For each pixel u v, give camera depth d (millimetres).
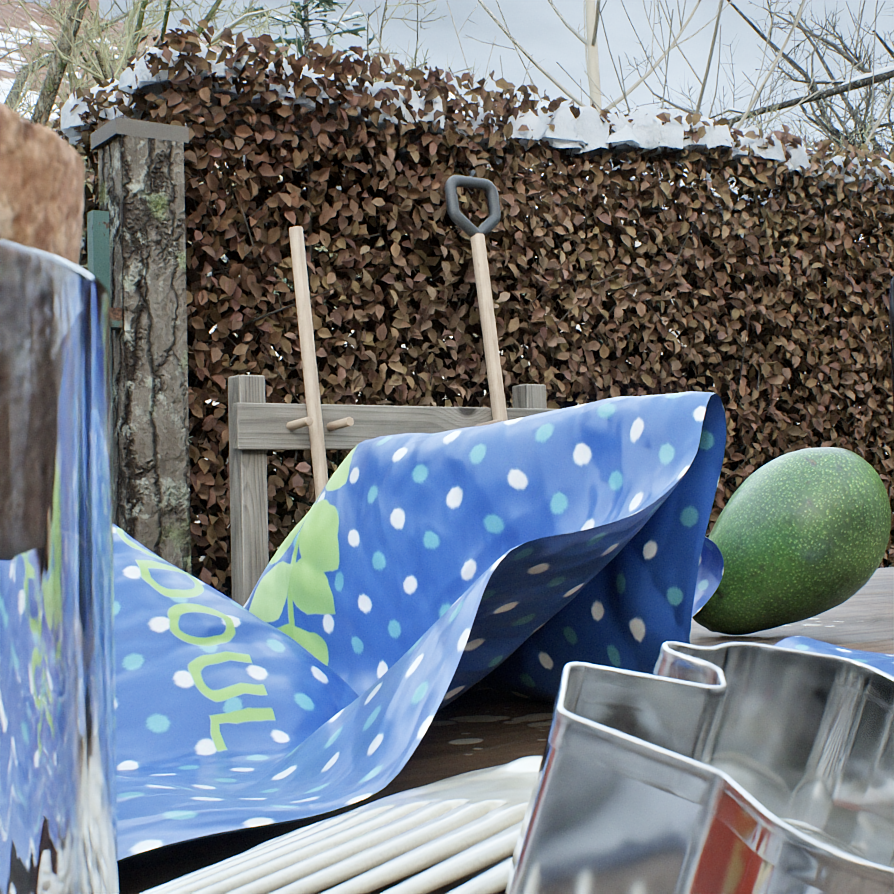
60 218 94
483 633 327
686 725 166
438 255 3255
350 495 402
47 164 91
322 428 2426
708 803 138
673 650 181
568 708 162
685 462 317
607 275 3278
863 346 3769
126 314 2502
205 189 2671
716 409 339
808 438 3644
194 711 333
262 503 2408
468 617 270
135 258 2517
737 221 3489
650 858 141
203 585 375
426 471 378
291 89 2814
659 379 3511
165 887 181
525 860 146
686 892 140
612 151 3378
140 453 2503
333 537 405
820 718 198
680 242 3903
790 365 4171
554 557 298
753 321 3558
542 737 362
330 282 2832
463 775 238
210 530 2658
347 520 400
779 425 3570
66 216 95
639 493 328
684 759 139
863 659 453
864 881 125
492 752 342
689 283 3758
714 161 3456
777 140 3559
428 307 2930
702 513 341
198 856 248
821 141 3694
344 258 2857
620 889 142
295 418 2430
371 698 292
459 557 368
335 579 401
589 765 143
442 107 2980
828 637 592
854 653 463
